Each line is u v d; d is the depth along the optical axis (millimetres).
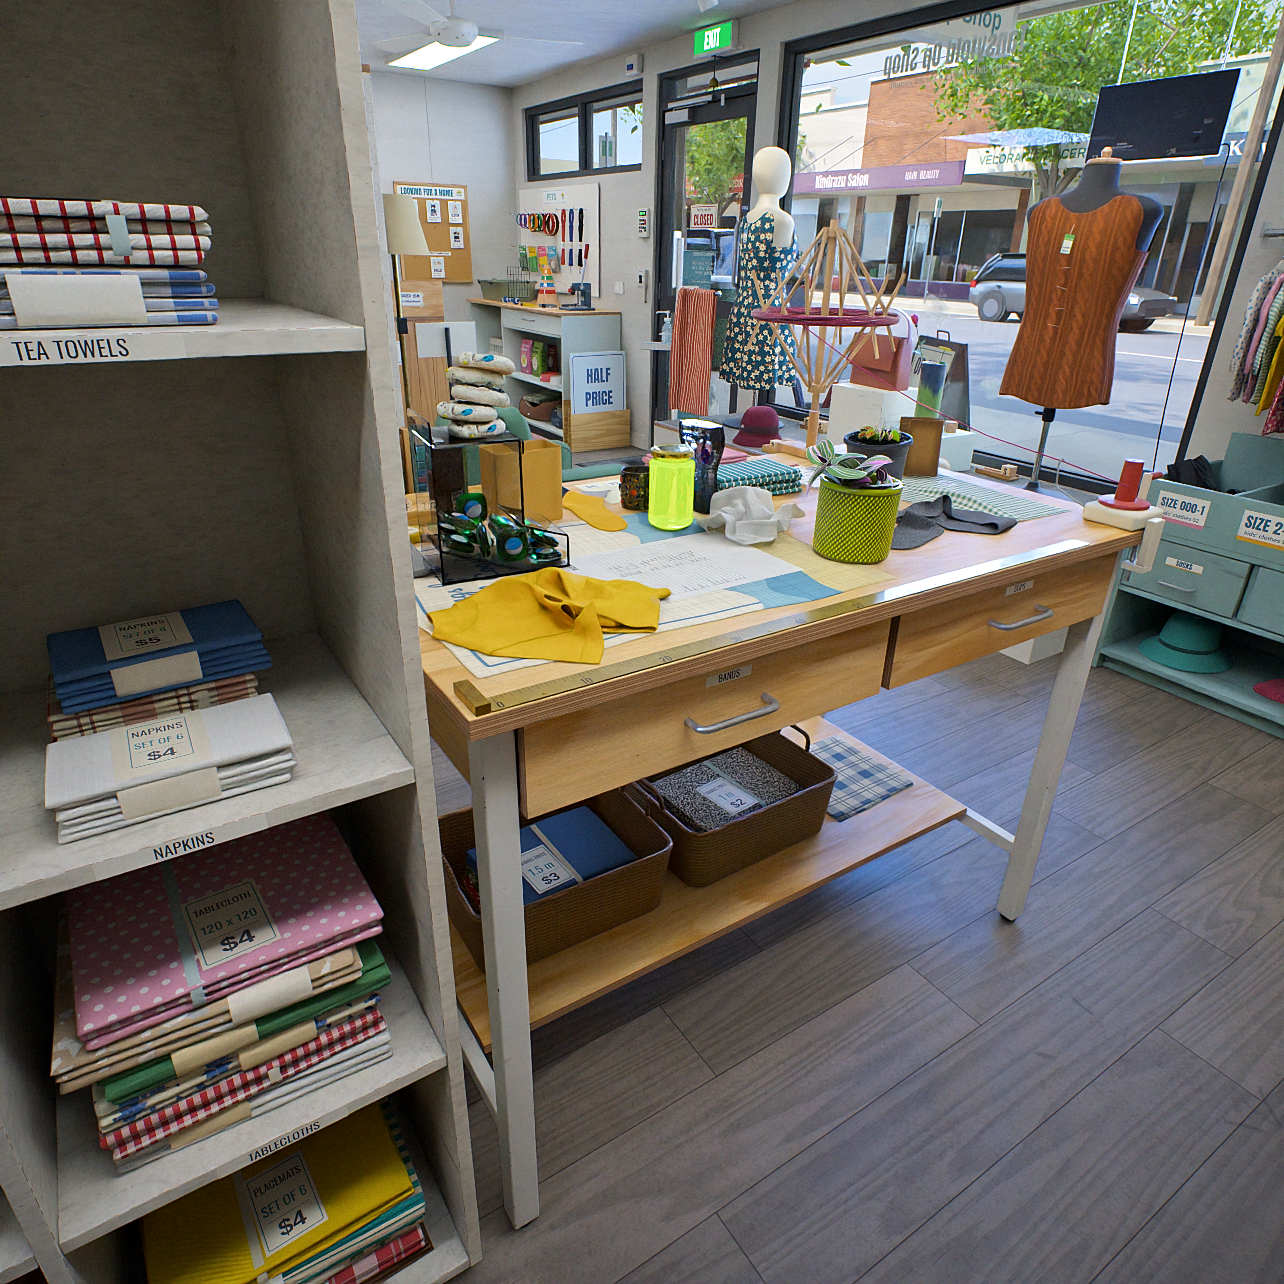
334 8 552
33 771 782
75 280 557
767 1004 1611
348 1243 1047
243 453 957
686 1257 1205
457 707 827
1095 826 2134
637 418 5985
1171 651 2817
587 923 1449
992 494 1594
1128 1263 1209
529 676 887
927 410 3646
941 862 1996
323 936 858
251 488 975
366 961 915
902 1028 1567
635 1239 1225
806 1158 1339
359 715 886
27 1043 855
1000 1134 1382
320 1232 1023
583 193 5908
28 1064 838
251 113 784
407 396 3427
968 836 2087
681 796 1703
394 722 829
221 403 926
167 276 586
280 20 645
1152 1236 1243
